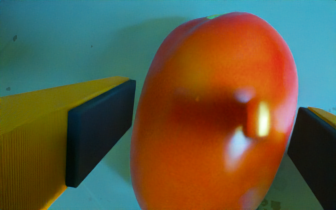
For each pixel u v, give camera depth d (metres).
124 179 0.135
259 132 0.077
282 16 0.111
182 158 0.078
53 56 0.154
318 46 0.106
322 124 0.052
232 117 0.075
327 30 0.105
